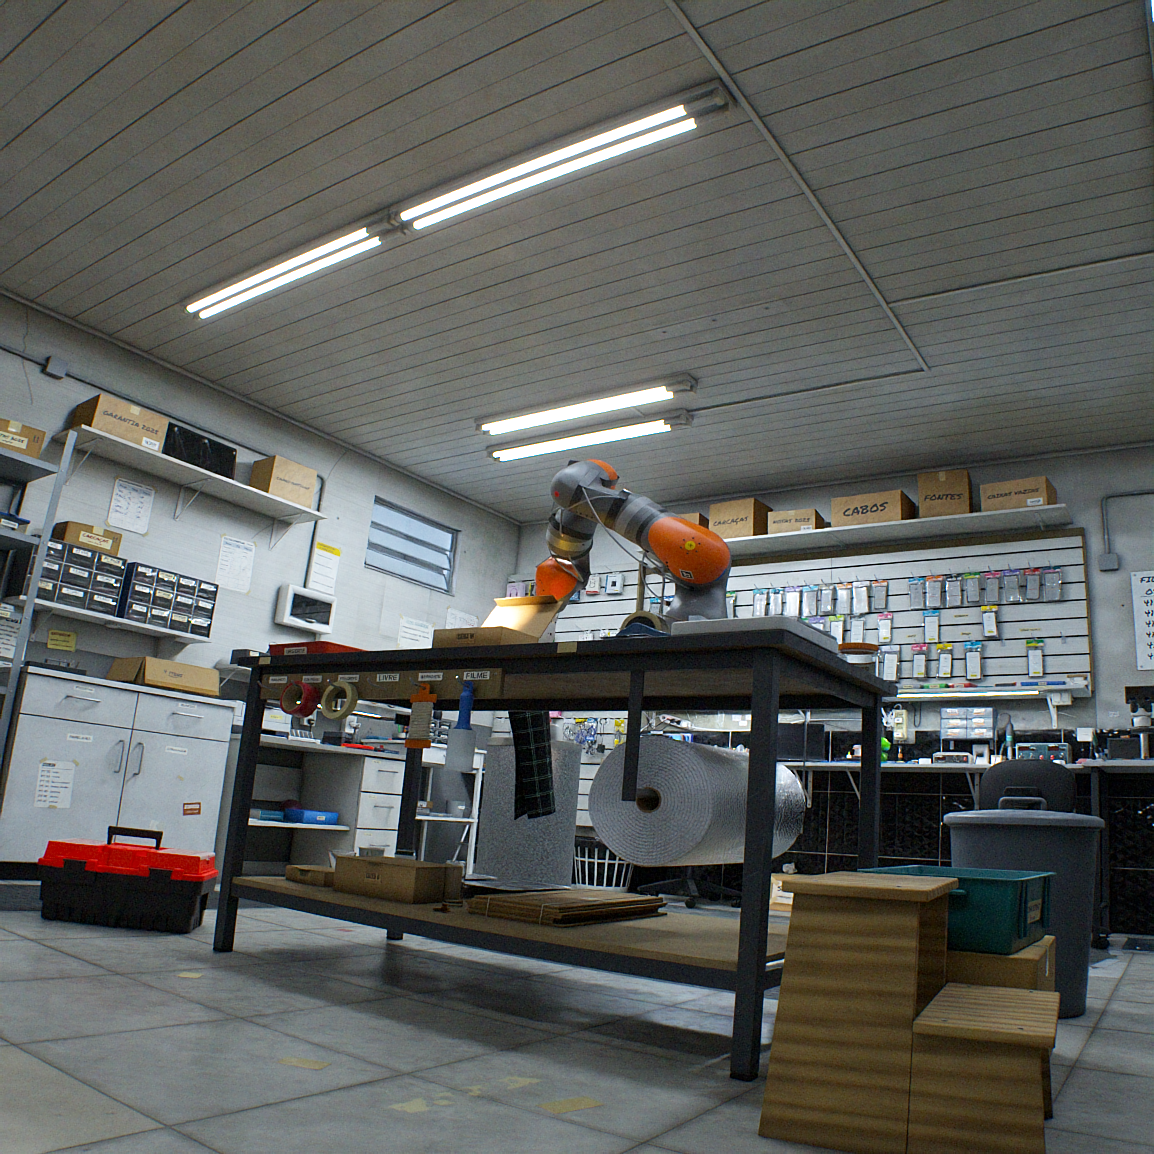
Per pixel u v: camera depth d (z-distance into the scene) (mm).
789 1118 1258
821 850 4949
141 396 4348
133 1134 1076
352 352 4282
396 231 3202
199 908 2756
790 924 1342
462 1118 1274
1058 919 2186
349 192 3078
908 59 2314
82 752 3533
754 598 5546
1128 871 4097
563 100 2588
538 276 3558
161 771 3817
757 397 4486
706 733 5523
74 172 2979
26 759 3341
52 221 3272
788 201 2981
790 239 3194
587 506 2576
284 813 4706
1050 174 2700
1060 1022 2101
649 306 3727
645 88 2517
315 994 2011
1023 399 4237
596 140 2674
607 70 2456
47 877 2559
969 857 2339
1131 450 4598
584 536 2742
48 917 2550
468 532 6298
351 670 2395
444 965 2538
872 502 5037
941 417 4518
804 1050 1279
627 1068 1608
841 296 3531
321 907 2235
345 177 2995
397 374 4493
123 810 3652
